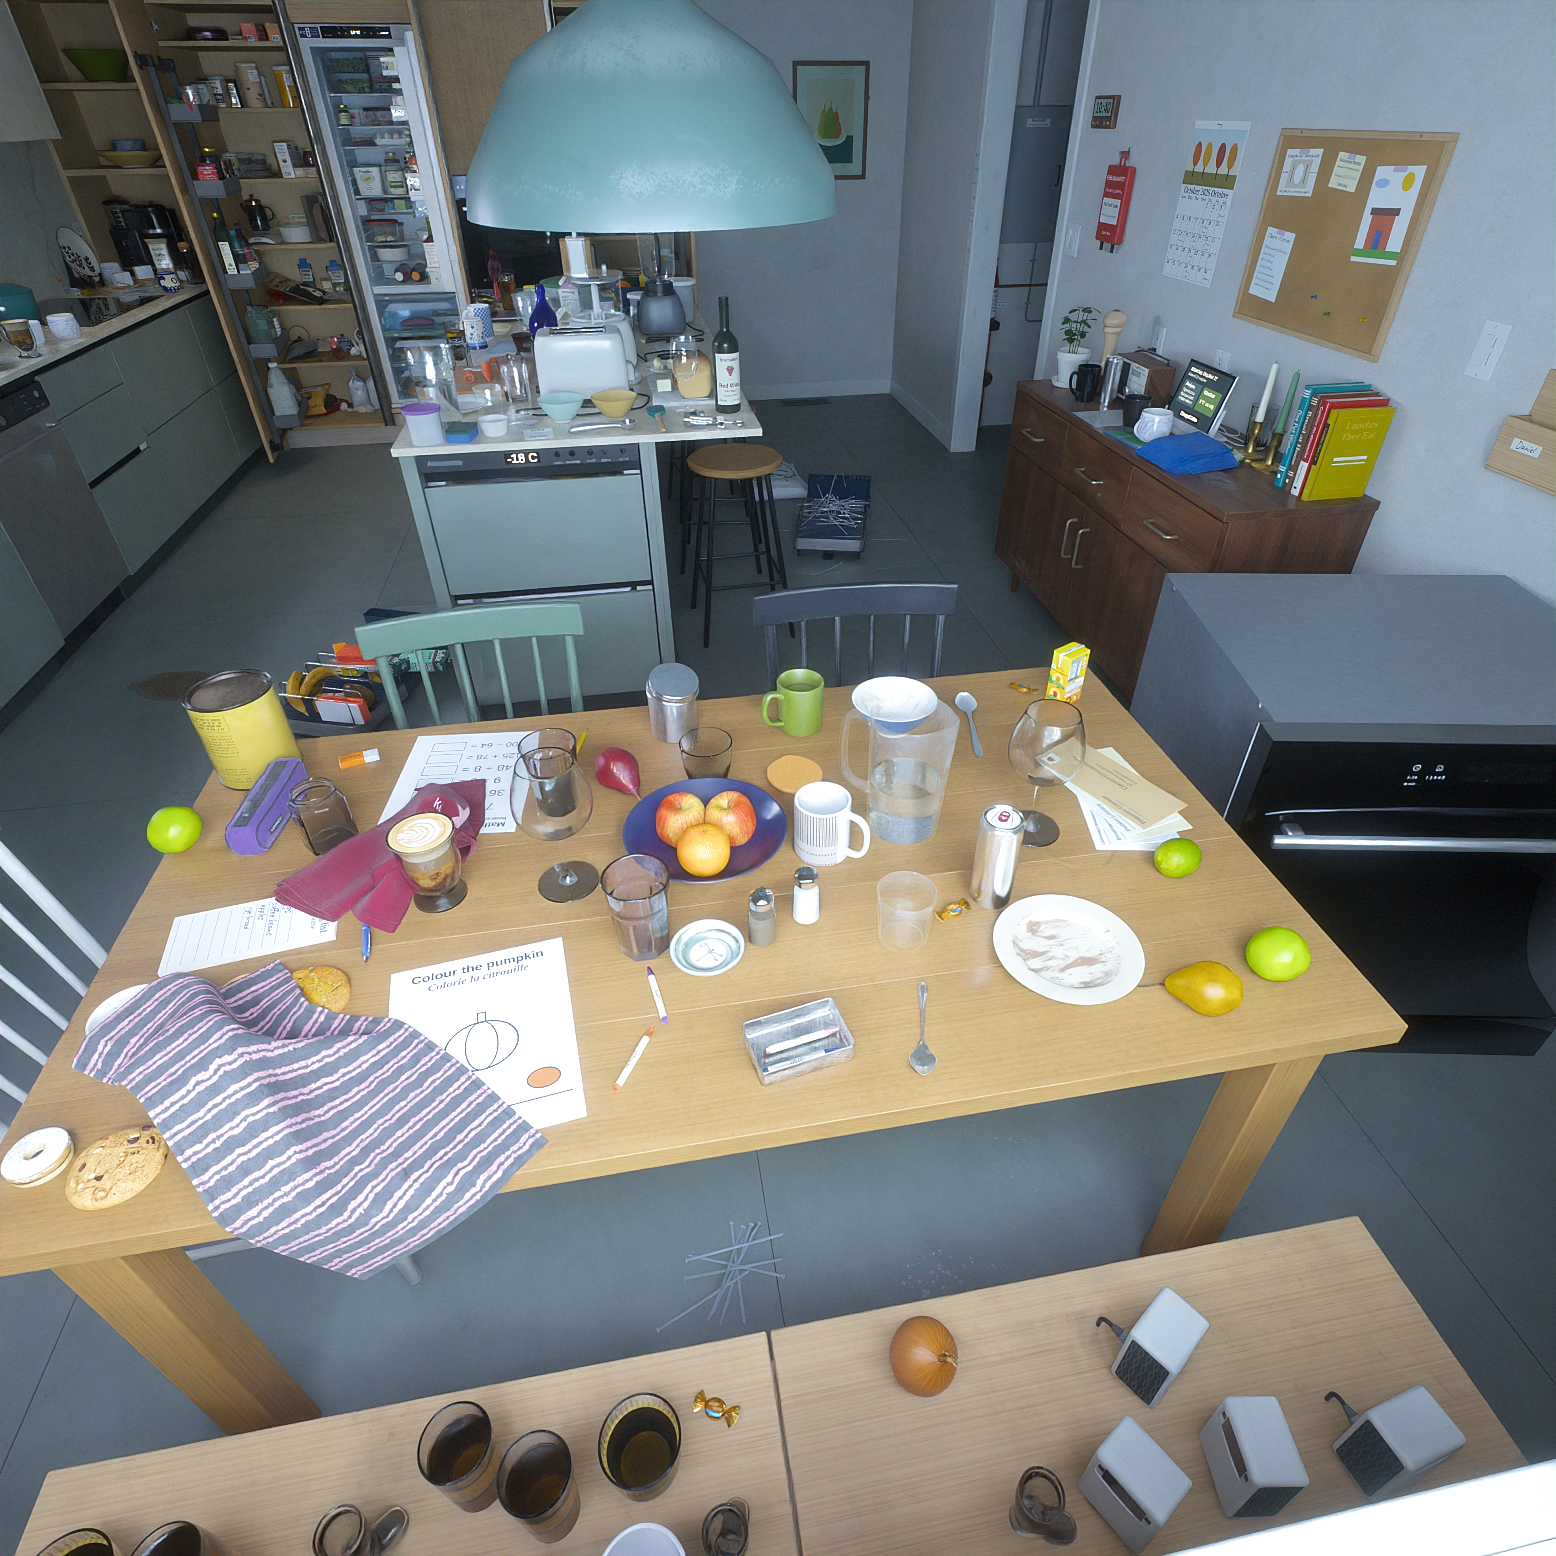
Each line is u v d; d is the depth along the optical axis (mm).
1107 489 2792
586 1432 1004
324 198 4738
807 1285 1557
